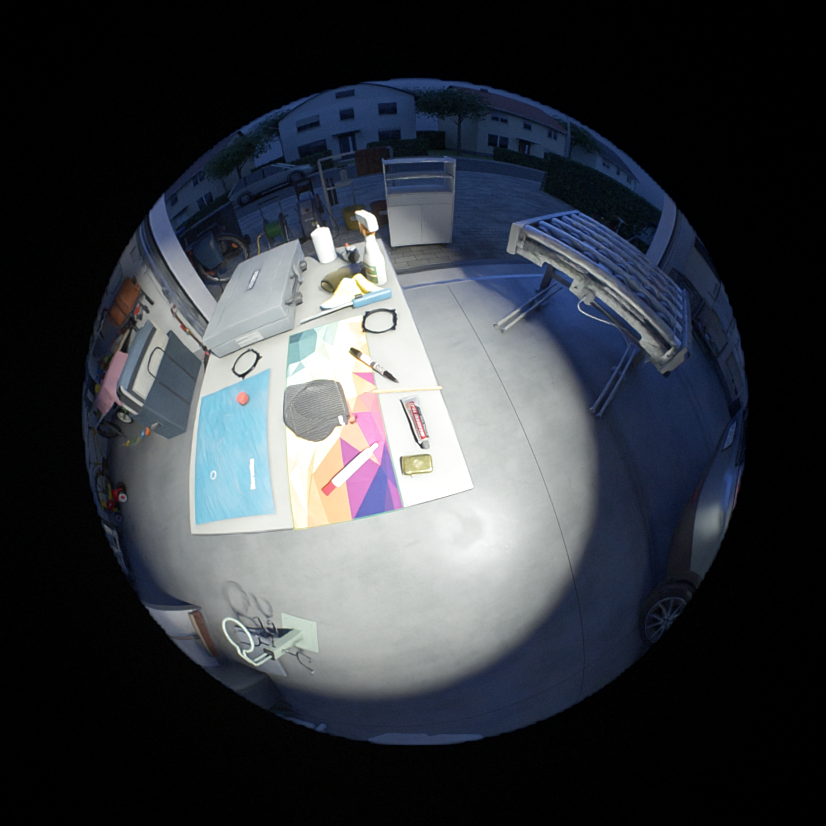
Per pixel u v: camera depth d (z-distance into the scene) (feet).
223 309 1.724
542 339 4.755
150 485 3.392
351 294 2.035
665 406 3.908
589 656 1.791
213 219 5.724
